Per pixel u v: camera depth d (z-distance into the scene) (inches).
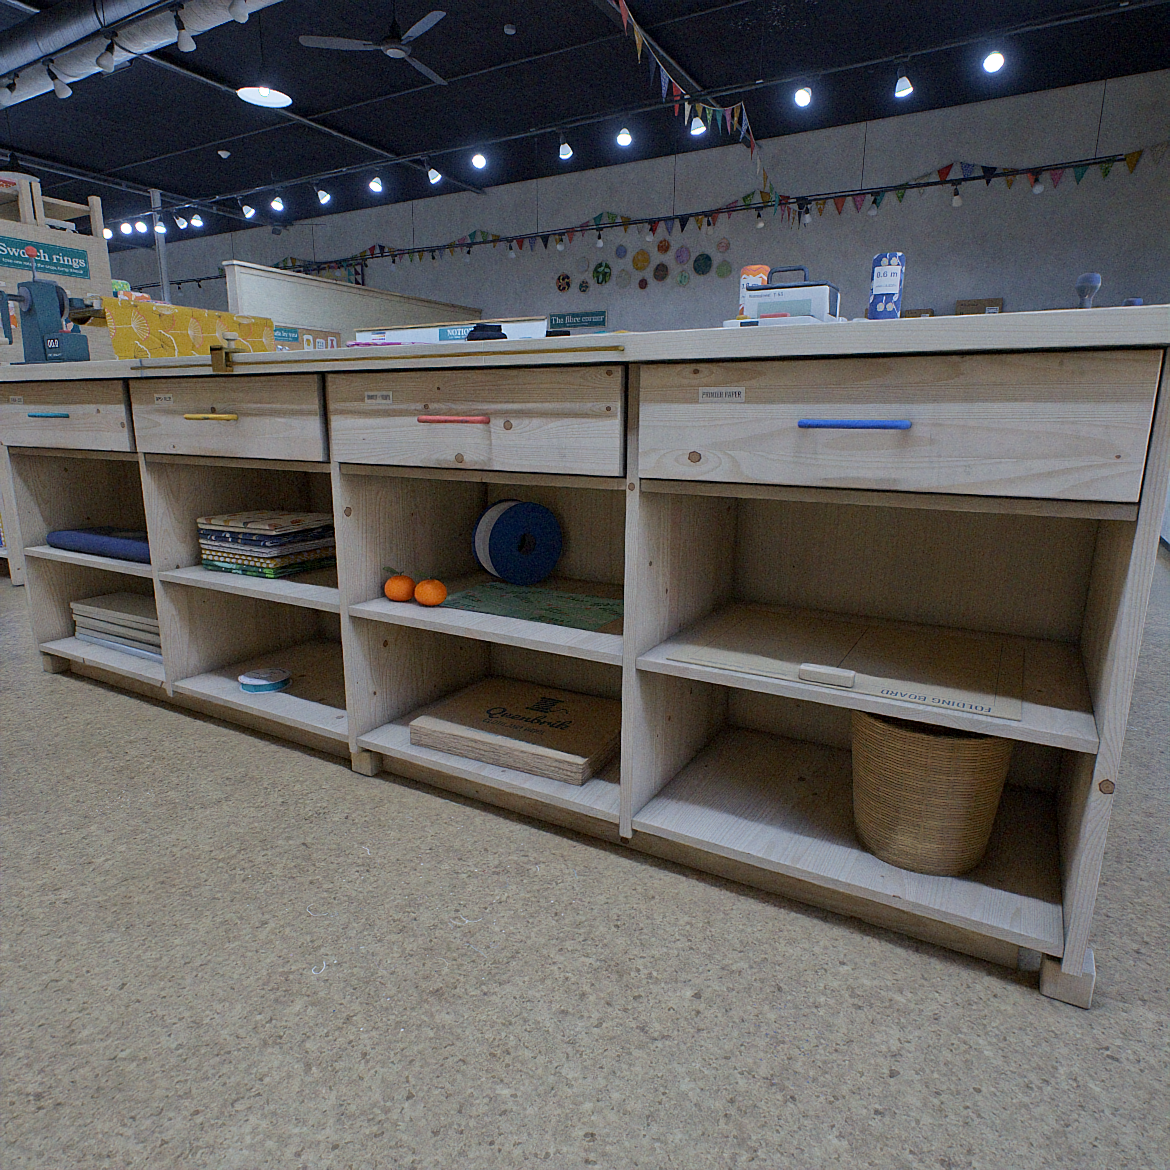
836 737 65.04
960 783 44.77
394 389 55.91
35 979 43.32
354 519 63.39
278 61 297.39
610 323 436.89
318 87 320.86
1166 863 55.36
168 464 76.59
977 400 37.40
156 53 291.29
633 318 429.32
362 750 67.35
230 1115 35.01
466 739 62.12
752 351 41.37
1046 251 328.93
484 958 45.23
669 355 43.77
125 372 70.31
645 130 366.79
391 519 67.12
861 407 40.12
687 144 385.33
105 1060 37.94
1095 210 318.01
